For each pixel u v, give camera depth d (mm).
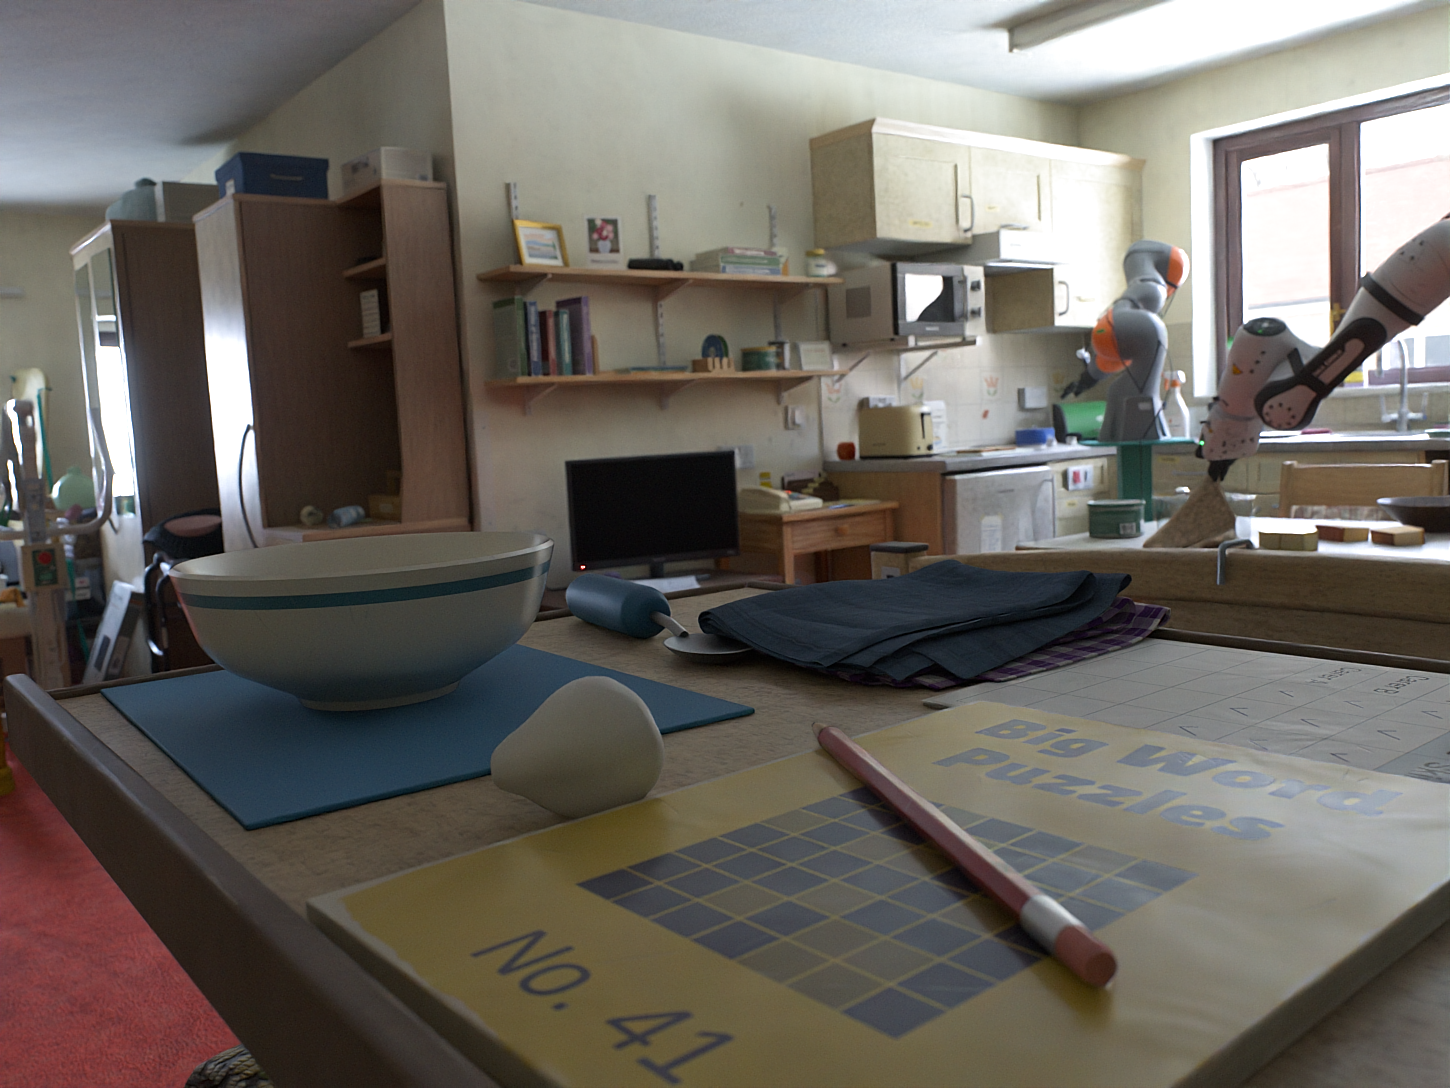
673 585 3695
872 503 4152
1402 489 3021
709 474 3839
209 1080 655
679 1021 202
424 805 353
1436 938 235
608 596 616
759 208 4281
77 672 5538
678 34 4037
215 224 3730
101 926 2691
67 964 2500
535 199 3733
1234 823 281
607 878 267
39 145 5084
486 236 3637
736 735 412
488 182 3634
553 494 3815
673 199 4052
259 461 3646
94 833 372
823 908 245
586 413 3877
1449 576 879
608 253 3710
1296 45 4584
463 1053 209
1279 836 271
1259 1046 192
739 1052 191
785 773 339
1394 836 268
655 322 4027
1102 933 227
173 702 503
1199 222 5025
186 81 4303
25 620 4508
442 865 281
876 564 1347
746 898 252
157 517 4892
